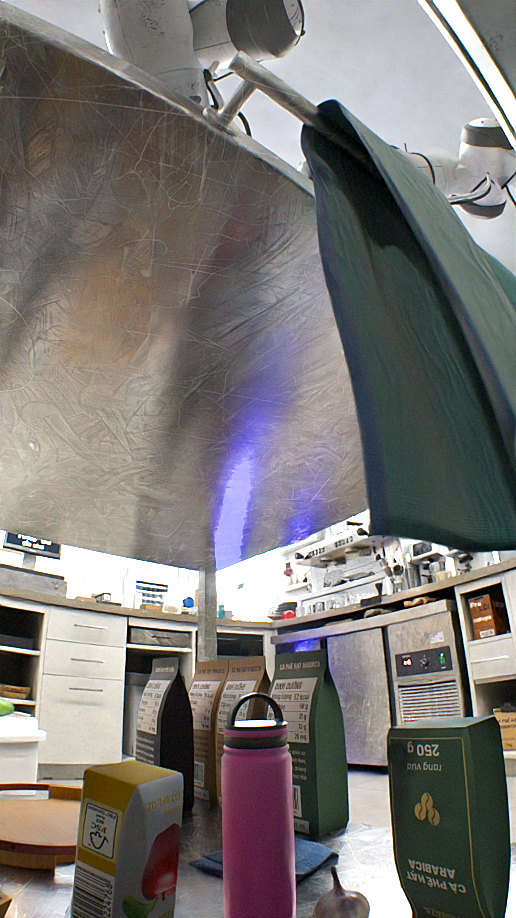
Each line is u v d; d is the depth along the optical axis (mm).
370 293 192
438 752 300
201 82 346
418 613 1802
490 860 238
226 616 2783
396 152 255
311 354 464
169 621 2268
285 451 645
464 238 200
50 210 301
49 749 1596
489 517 167
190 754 759
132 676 2019
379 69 1518
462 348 226
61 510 834
